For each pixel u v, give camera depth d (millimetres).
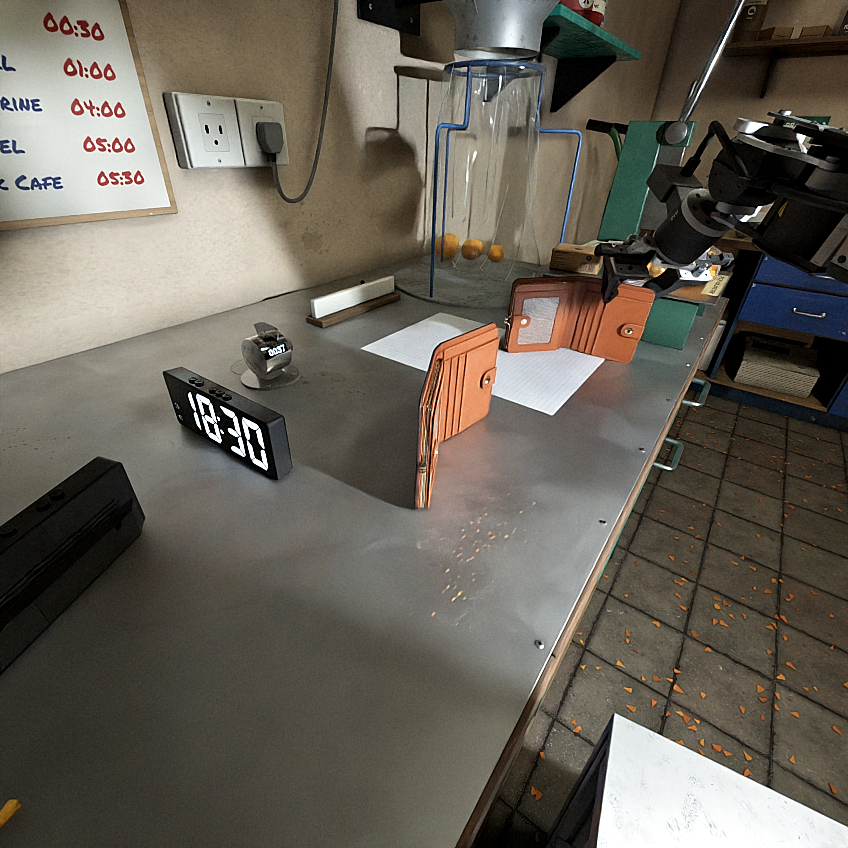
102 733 228
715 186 427
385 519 360
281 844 194
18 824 197
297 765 218
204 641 270
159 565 316
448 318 767
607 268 519
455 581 312
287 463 396
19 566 256
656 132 796
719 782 504
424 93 977
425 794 210
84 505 292
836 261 331
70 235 563
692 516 1539
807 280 1835
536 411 512
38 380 540
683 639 1154
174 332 680
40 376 549
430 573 317
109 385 534
